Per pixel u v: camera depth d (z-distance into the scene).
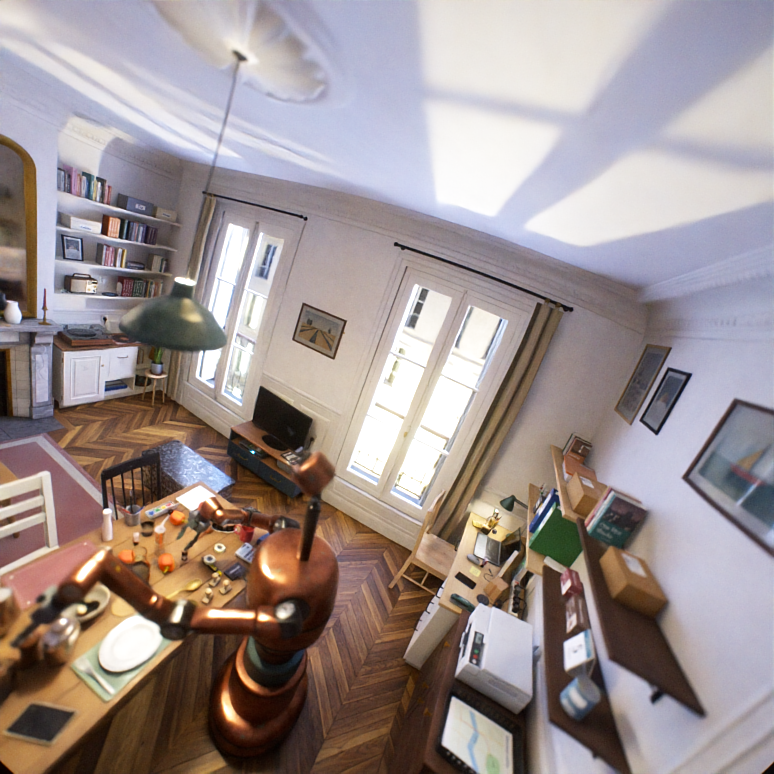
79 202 2.927
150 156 3.239
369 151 1.498
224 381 3.963
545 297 2.460
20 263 2.517
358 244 3.042
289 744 1.543
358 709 1.787
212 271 3.767
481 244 2.602
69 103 2.267
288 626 1.044
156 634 1.212
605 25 0.486
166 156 3.233
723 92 0.521
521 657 1.474
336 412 3.376
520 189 1.306
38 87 2.129
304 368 3.457
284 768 1.463
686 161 0.698
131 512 1.645
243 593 2.257
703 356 1.430
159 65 1.201
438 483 3.173
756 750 0.632
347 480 3.528
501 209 1.684
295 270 3.319
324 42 0.745
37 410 2.930
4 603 1.018
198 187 3.634
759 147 0.596
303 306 3.334
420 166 1.485
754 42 0.442
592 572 1.147
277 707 1.453
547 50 0.564
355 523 3.462
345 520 3.453
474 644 1.503
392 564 3.082
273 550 1.287
